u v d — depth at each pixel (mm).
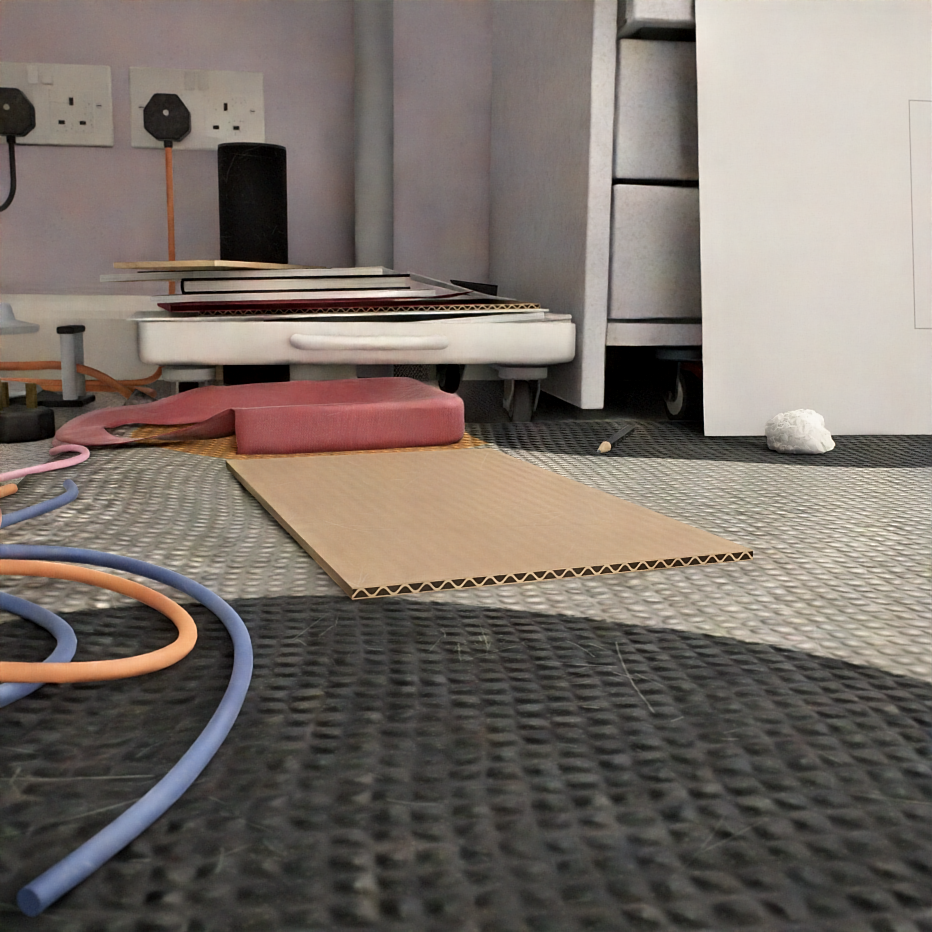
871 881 176
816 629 311
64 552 335
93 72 1140
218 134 1167
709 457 638
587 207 764
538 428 723
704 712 243
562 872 179
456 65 1199
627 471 583
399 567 359
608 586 355
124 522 424
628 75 755
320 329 732
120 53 1149
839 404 718
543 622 315
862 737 231
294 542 411
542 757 223
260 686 262
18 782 208
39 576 326
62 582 337
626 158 765
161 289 1196
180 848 186
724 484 548
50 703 245
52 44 1138
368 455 586
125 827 184
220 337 718
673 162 770
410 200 1217
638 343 785
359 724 240
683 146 769
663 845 187
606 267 772
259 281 776
